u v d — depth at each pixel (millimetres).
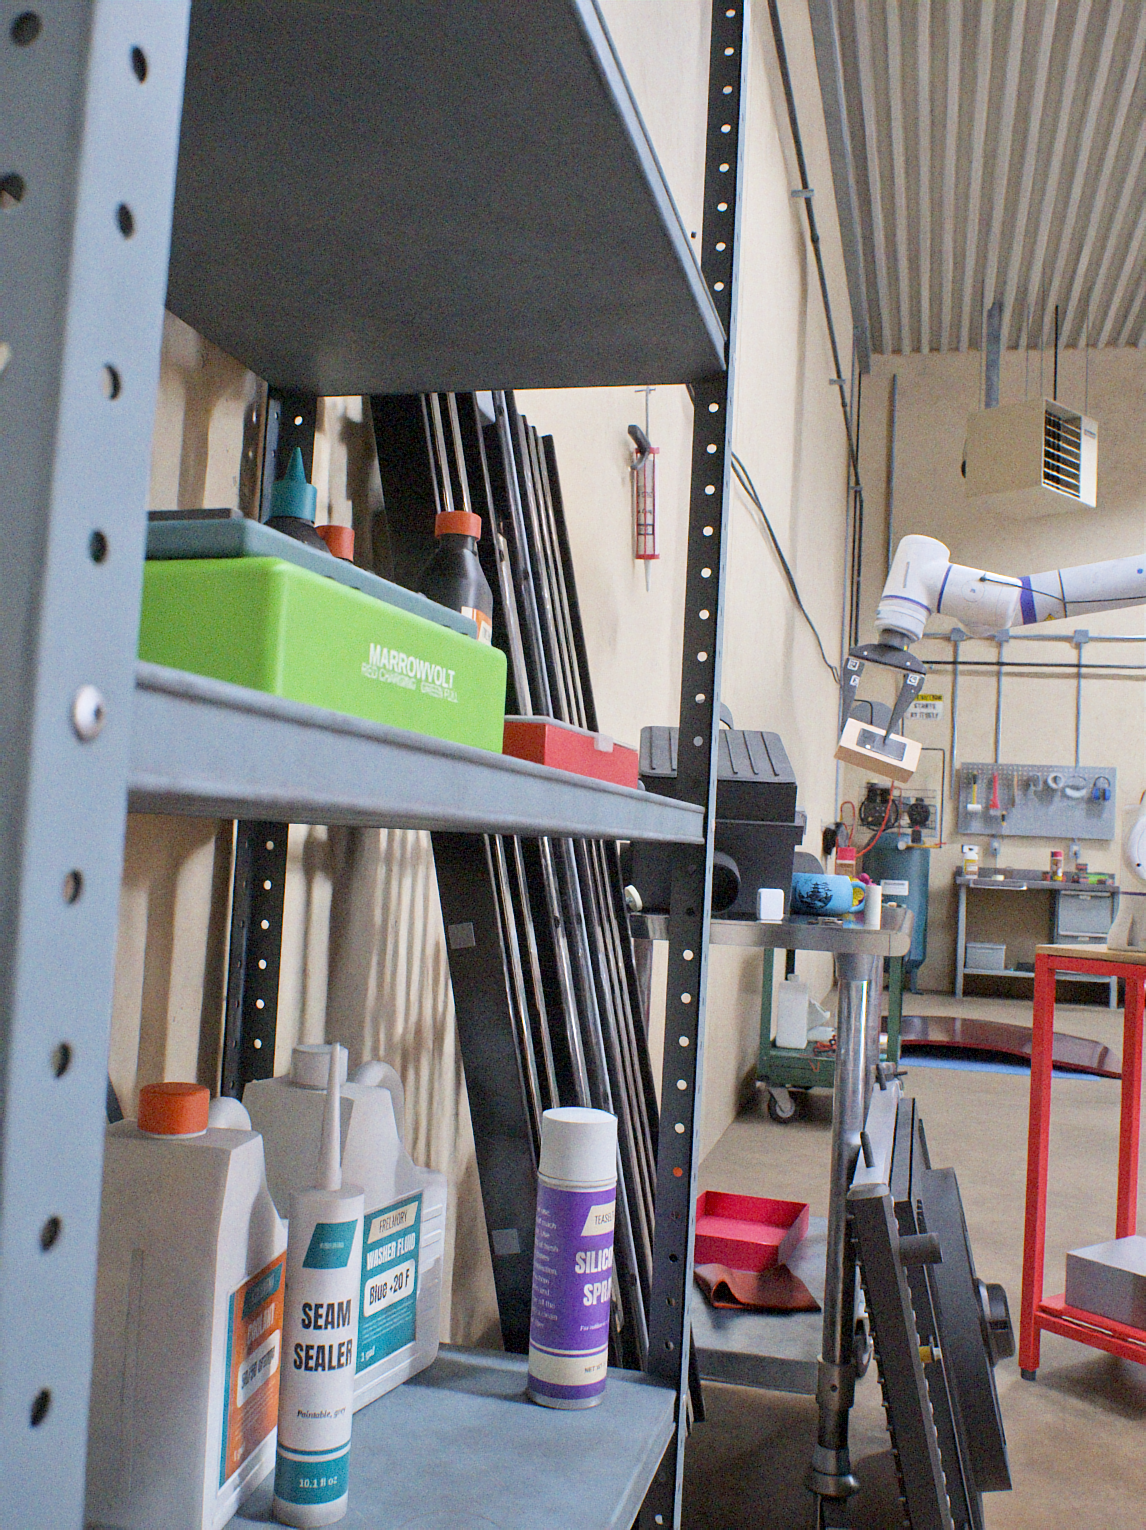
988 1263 3368
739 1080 5201
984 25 6638
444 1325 1977
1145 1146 4910
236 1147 877
